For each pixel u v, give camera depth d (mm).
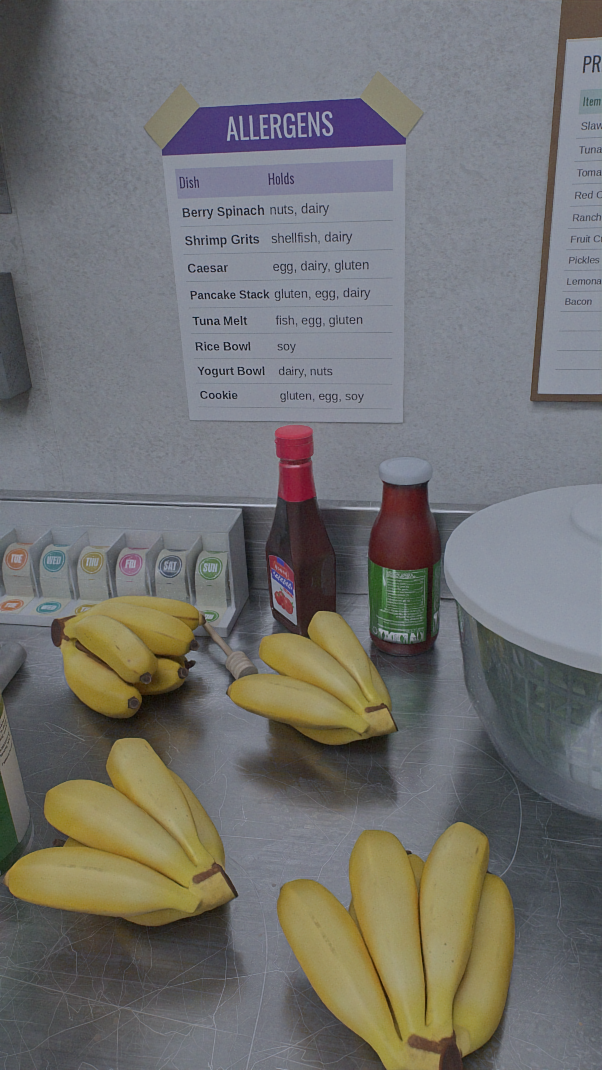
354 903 435
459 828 461
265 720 667
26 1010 444
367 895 425
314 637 668
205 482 856
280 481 733
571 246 689
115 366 819
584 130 652
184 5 674
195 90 699
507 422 773
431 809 569
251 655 757
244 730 657
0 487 903
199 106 703
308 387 791
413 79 667
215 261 756
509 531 576
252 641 779
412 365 766
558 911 488
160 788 496
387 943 396
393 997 385
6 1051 424
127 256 770
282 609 787
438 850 446
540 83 653
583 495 624
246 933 483
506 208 695
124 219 756
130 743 540
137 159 731
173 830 479
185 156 722
